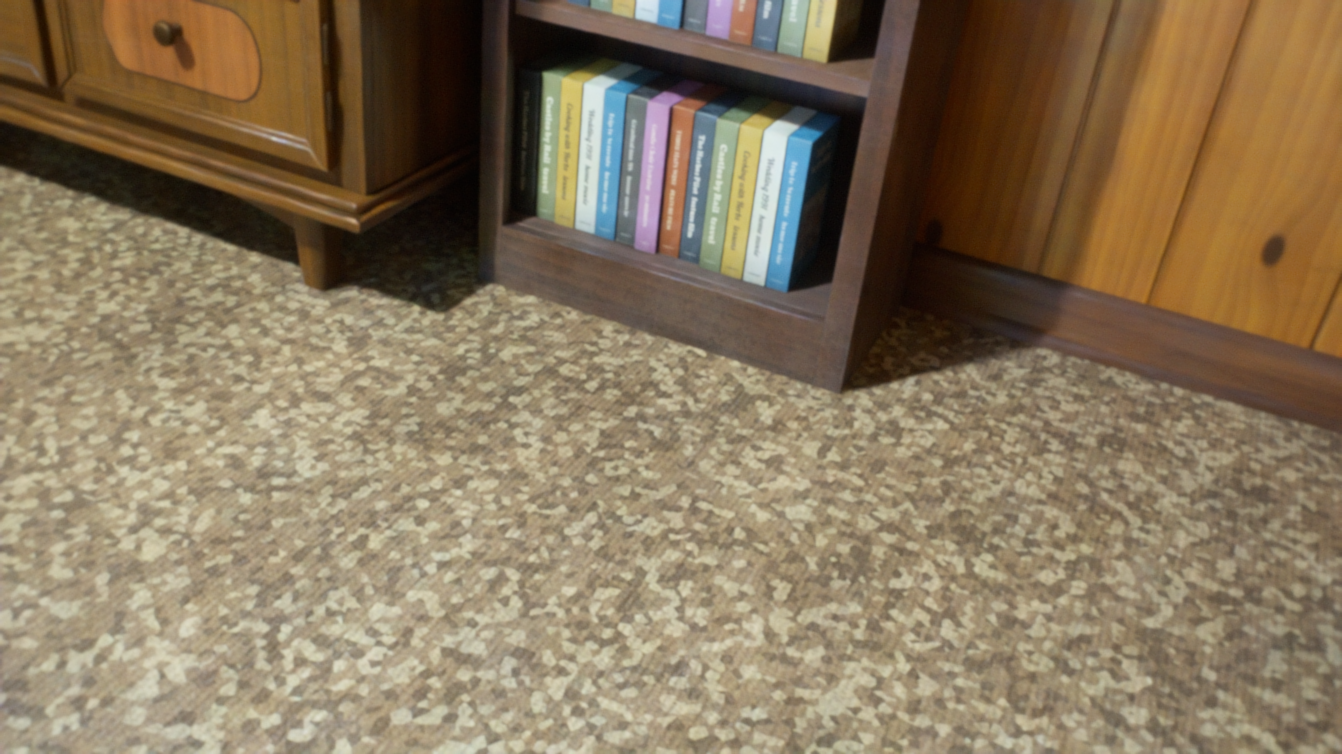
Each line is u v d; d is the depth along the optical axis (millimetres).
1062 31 1434
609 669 1032
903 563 1190
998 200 1557
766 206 1425
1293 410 1494
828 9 1295
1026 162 1520
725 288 1460
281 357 1392
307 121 1367
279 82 1362
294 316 1472
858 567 1178
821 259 1554
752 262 1466
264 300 1497
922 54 1288
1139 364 1551
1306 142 1377
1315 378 1476
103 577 1065
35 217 1621
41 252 1543
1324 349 1469
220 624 1032
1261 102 1378
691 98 1451
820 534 1216
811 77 1308
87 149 1822
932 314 1639
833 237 1614
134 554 1094
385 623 1052
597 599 1104
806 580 1154
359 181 1395
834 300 1390
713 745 974
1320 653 1139
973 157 1546
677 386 1423
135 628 1018
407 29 1378
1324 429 1486
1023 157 1519
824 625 1104
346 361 1398
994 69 1487
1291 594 1209
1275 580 1225
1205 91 1398
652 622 1086
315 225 1476
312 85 1337
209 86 1407
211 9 1355
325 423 1292
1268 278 1460
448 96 1495
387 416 1314
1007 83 1487
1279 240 1435
